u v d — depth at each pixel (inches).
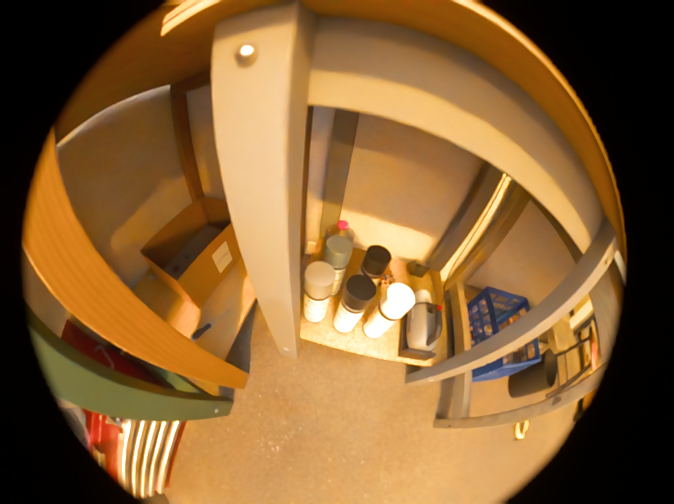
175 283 16.30
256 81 2.97
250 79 2.93
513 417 6.28
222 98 3.35
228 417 17.04
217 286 22.51
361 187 24.41
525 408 5.56
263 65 2.62
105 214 12.92
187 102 17.81
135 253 20.42
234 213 6.55
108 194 12.49
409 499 8.33
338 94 4.00
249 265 8.90
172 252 22.96
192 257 22.42
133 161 14.84
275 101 3.37
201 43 4.36
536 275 22.14
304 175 22.94
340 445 16.38
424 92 3.22
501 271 25.64
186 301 20.31
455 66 2.17
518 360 22.68
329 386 22.04
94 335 11.32
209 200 25.28
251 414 18.05
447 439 15.34
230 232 21.89
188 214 23.93
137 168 16.13
